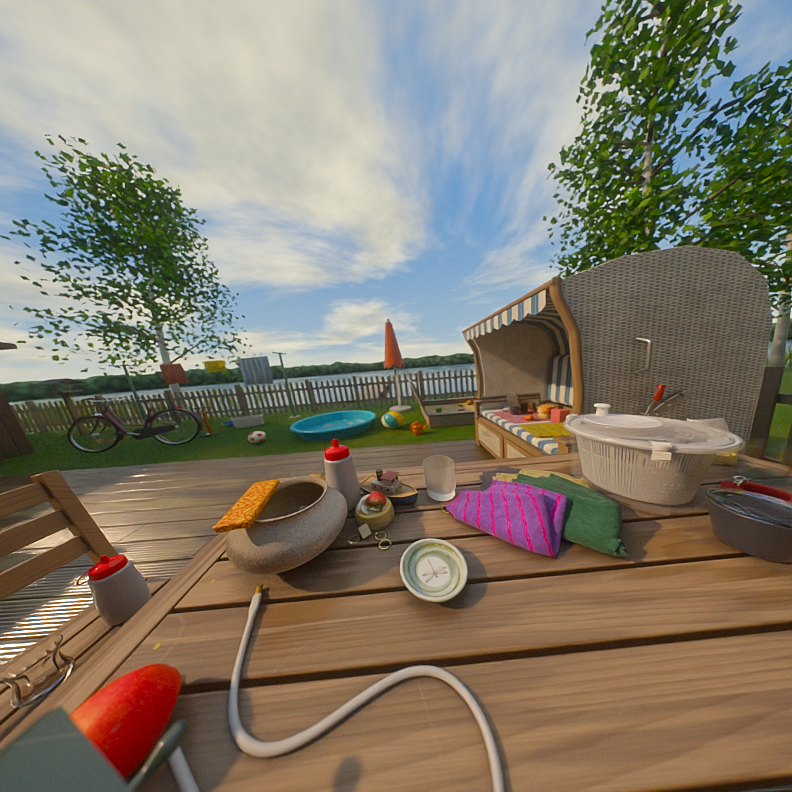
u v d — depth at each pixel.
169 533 1.258
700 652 0.211
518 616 0.253
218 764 0.171
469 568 0.316
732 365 0.885
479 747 0.169
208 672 0.225
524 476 0.474
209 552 0.384
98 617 0.502
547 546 0.323
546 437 1.257
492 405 2.090
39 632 0.786
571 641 0.227
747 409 0.925
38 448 3.558
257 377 4.471
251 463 2.207
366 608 0.274
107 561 0.480
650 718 0.176
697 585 0.270
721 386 0.903
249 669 0.225
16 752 0.096
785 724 0.168
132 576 0.498
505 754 0.165
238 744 0.177
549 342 1.982
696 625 0.232
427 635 0.242
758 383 0.902
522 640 0.231
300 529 0.310
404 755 0.168
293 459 2.221
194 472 2.093
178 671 0.212
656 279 0.815
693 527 0.356
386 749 0.171
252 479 1.851
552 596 0.271
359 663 0.223
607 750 0.163
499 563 0.320
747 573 0.279
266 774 0.165
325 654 0.232
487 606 0.265
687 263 0.805
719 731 0.168
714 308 0.839
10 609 0.881
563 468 0.572
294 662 0.228
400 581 0.305
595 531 0.328
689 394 0.889
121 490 1.840
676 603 0.253
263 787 0.160
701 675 0.197
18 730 0.196
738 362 0.883
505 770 0.159
